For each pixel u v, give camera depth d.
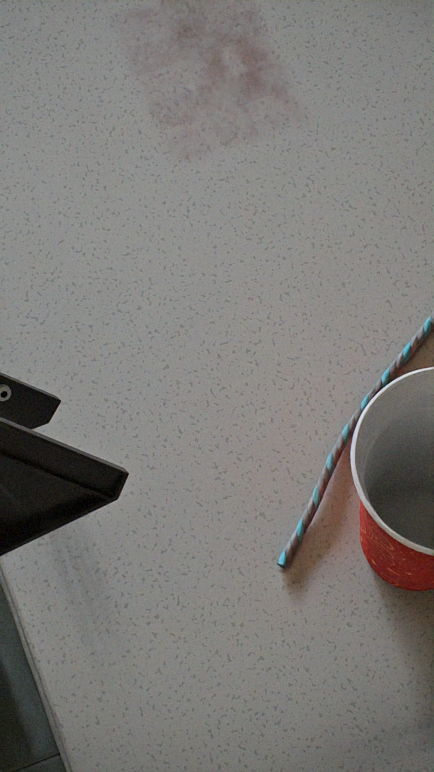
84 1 0.933
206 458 0.844
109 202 0.891
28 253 0.880
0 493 0.635
